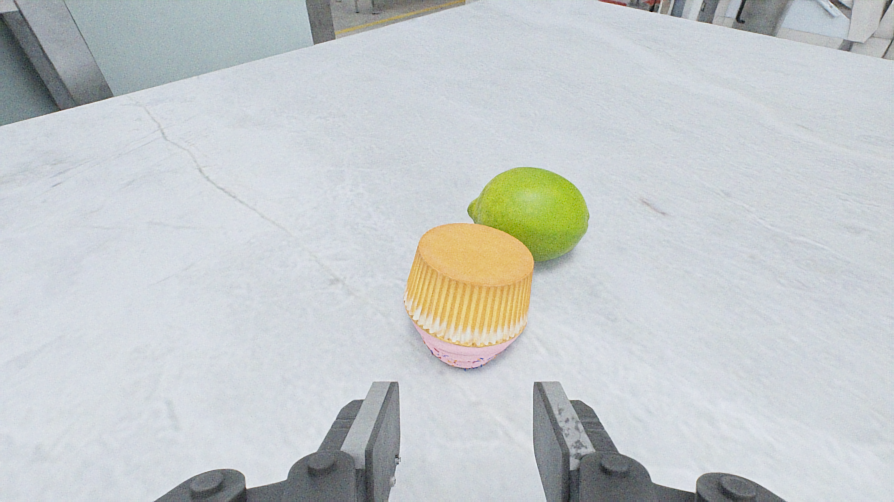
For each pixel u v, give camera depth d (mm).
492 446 196
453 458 192
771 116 431
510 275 194
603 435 103
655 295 261
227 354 232
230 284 269
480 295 187
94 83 484
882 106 445
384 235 302
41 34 439
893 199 331
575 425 100
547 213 244
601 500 74
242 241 298
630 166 366
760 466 190
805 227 307
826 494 182
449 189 342
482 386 218
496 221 253
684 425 203
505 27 643
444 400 212
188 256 287
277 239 299
